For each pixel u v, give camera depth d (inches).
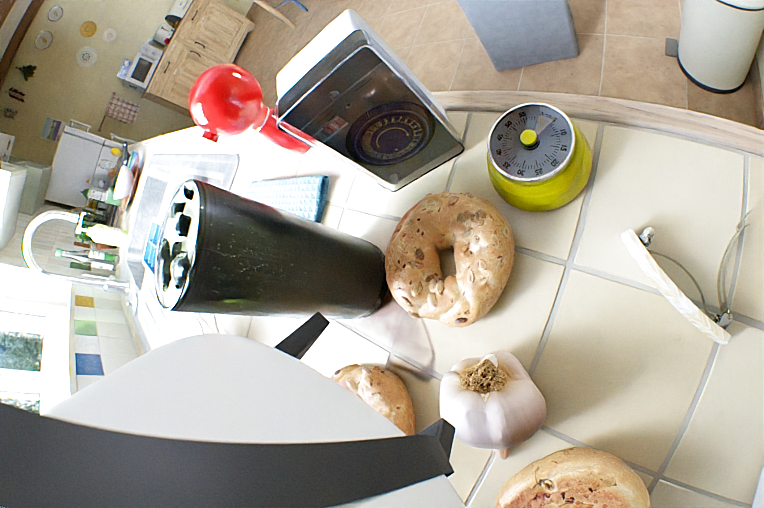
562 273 6.97
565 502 4.95
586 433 5.91
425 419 8.36
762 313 3.93
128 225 40.72
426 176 9.76
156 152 36.67
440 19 57.17
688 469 4.25
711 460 3.96
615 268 6.24
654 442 4.93
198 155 23.10
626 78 34.66
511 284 7.67
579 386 6.26
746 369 3.96
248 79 10.02
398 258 8.39
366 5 74.08
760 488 2.66
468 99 9.27
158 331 23.23
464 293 7.35
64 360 24.81
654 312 5.56
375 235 10.56
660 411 5.03
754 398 3.68
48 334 27.02
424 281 8.27
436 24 57.57
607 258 6.39
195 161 23.46
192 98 9.46
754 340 3.96
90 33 82.37
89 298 31.95
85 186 74.19
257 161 16.59
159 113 120.93
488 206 7.40
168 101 111.35
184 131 28.70
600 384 5.99
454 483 7.45
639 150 6.15
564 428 6.24
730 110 25.04
